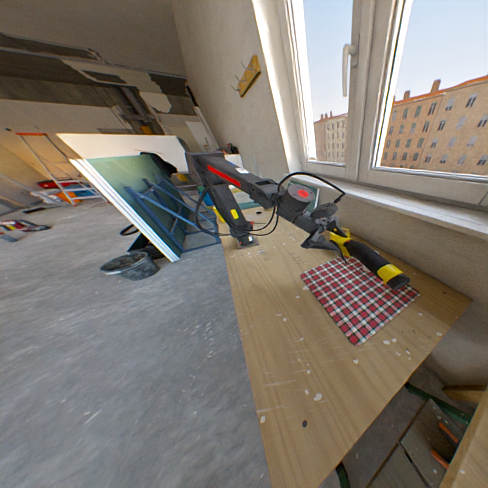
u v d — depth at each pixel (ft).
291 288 1.530
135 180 4.666
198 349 2.923
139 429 2.091
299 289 1.517
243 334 1.154
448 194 1.431
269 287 1.544
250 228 2.103
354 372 0.950
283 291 1.499
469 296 1.446
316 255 1.997
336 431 0.753
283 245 2.215
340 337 1.127
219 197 1.586
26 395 2.400
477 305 1.423
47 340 3.099
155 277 4.606
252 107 3.613
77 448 1.964
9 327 3.341
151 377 2.571
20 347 2.994
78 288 4.273
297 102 2.600
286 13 1.979
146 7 5.351
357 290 1.489
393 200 1.662
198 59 5.695
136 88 12.231
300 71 2.345
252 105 3.559
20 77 10.173
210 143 14.310
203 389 2.433
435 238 1.456
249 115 4.022
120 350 2.926
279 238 2.391
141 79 10.706
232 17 2.551
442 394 2.348
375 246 2.162
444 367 2.233
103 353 2.886
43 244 6.352
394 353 1.035
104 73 9.820
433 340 1.101
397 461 1.482
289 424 0.774
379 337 1.124
